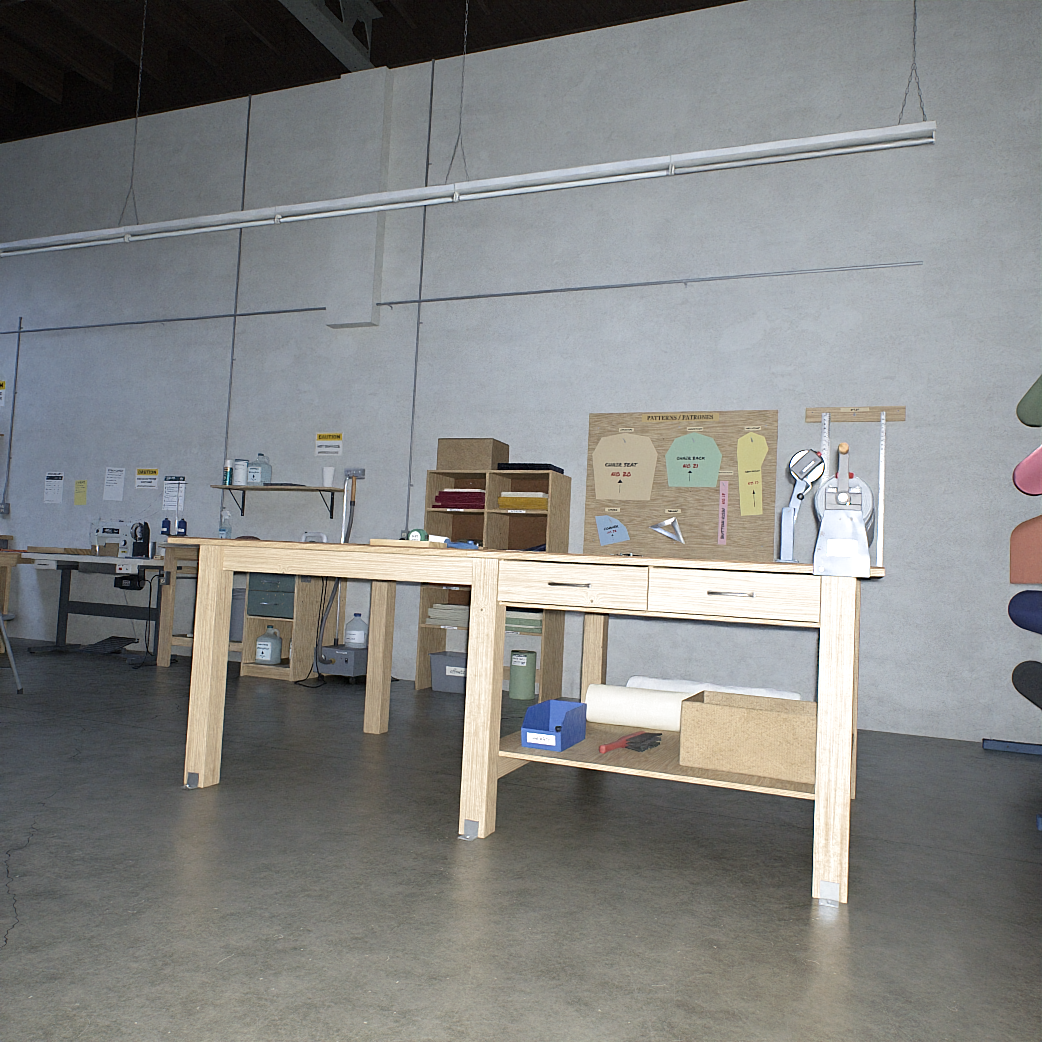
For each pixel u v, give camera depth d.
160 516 7.298
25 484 7.916
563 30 6.171
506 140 6.335
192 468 7.207
